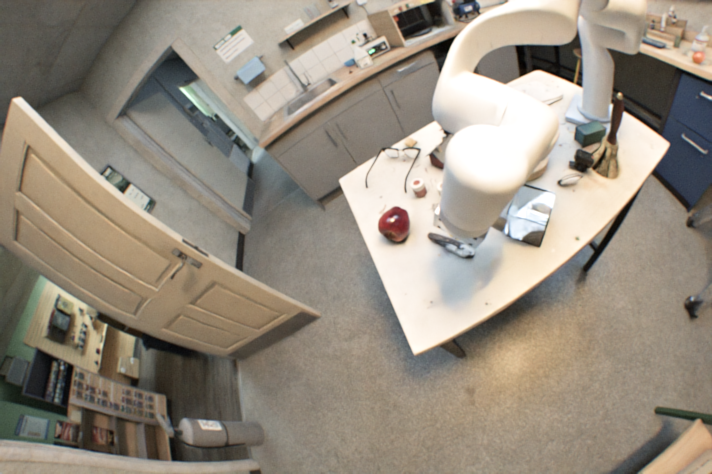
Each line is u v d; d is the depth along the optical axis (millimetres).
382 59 1422
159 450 1361
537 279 344
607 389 547
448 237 469
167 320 1082
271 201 2887
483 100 181
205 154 2512
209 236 2176
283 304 1350
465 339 1097
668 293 502
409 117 1768
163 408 1688
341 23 1501
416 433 929
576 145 414
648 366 437
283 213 2577
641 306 611
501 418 786
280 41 1375
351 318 1491
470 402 907
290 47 1549
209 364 1887
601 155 329
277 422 1276
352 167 1972
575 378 690
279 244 2301
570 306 884
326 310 1616
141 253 766
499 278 383
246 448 1224
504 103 172
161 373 2255
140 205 1459
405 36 1559
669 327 428
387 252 535
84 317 2193
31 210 320
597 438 432
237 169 3135
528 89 577
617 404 463
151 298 934
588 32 223
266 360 1612
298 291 1839
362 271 1653
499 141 163
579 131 386
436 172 593
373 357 1280
